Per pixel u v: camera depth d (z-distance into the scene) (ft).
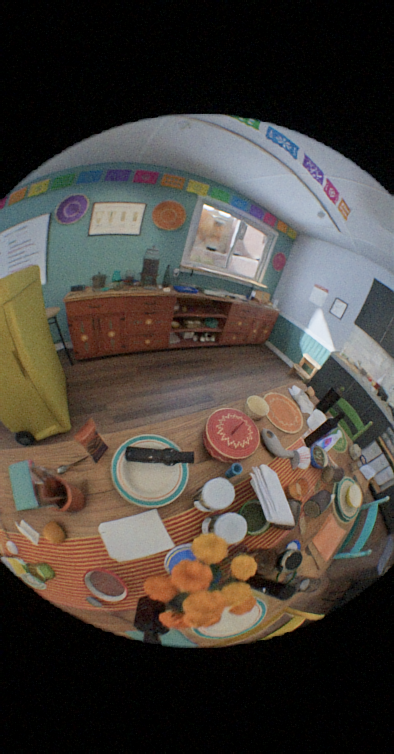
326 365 5.874
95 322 4.787
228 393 6.404
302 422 2.620
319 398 6.407
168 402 5.390
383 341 3.689
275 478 1.566
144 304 5.271
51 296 4.135
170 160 1.684
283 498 1.279
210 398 5.980
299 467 1.806
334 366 5.538
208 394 6.109
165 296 5.417
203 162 1.812
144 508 1.235
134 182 2.214
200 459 1.802
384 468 3.189
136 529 1.030
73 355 5.839
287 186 2.059
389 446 3.289
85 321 4.574
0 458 0.787
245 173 2.114
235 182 2.942
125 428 4.286
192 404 5.574
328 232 3.843
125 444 1.604
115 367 5.973
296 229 5.656
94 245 3.778
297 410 2.833
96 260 4.264
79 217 2.526
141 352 6.946
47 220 1.794
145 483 1.393
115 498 1.220
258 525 1.171
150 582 0.328
